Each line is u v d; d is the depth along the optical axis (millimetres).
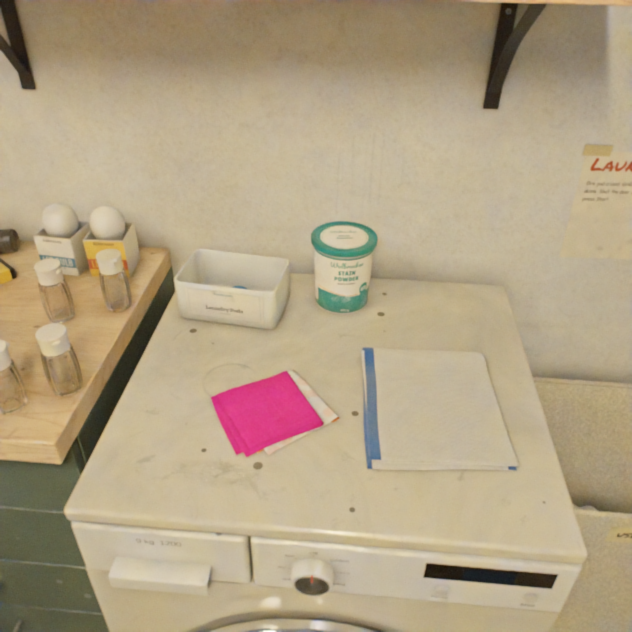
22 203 1124
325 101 966
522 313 1172
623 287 1119
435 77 930
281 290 974
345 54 922
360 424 808
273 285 1052
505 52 843
